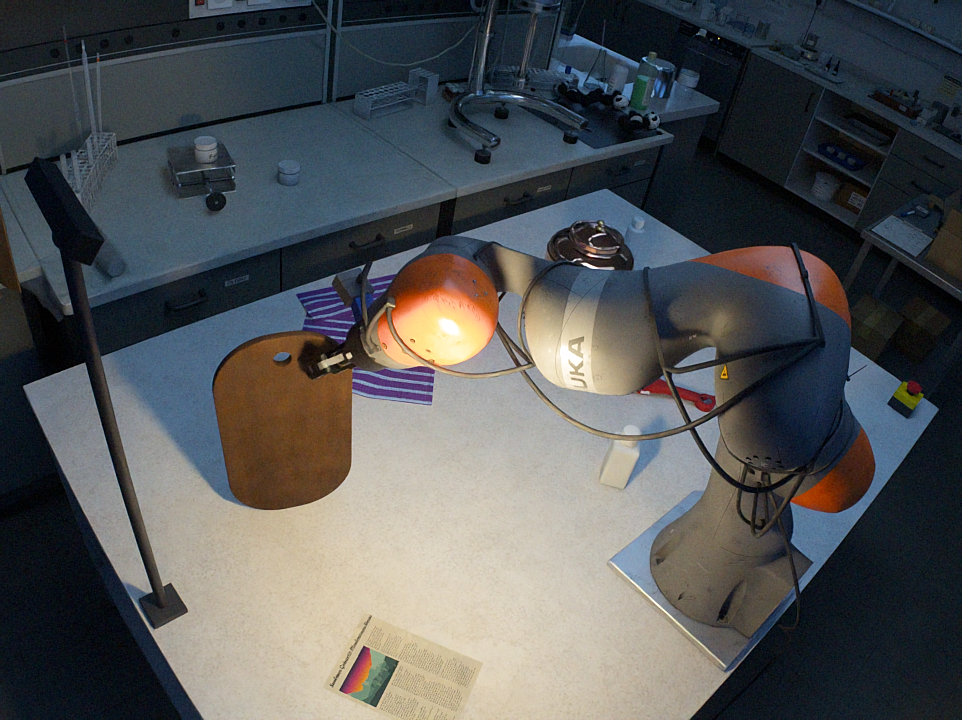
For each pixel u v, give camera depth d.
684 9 5.046
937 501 2.825
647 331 0.716
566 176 2.632
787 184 4.829
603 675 1.130
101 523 1.178
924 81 4.398
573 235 1.714
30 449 1.976
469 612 1.183
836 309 0.657
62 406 1.356
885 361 3.131
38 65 1.807
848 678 2.127
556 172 2.576
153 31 1.990
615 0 5.349
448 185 2.234
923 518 2.735
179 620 1.076
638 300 0.719
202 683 1.007
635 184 3.002
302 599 1.148
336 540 1.247
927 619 2.343
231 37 2.180
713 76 4.980
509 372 0.852
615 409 1.624
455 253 0.849
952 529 2.710
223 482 1.296
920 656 2.217
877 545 2.588
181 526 1.208
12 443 1.917
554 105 2.648
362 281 0.910
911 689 2.113
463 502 1.358
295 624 1.112
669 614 1.217
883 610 2.354
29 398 1.353
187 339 1.565
